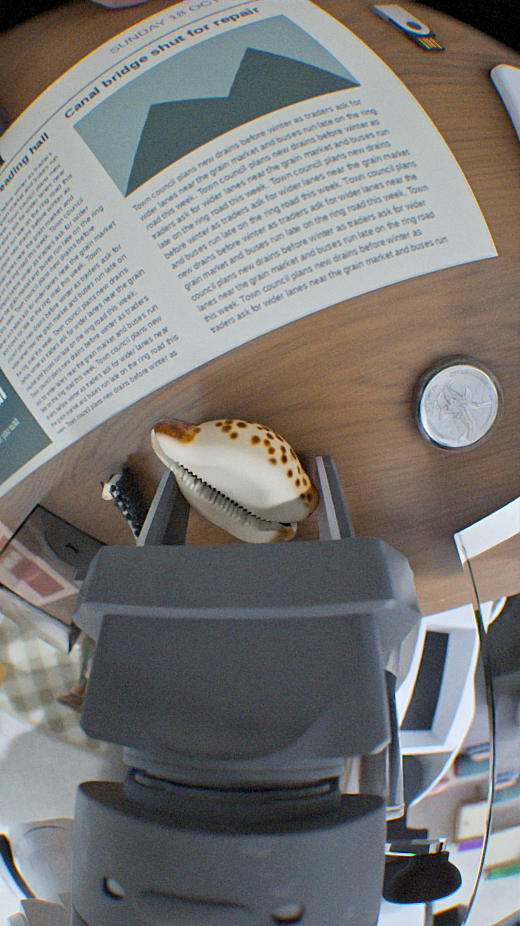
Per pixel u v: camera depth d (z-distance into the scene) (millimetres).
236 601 89
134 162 84
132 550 105
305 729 62
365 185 79
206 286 119
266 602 87
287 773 53
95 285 123
